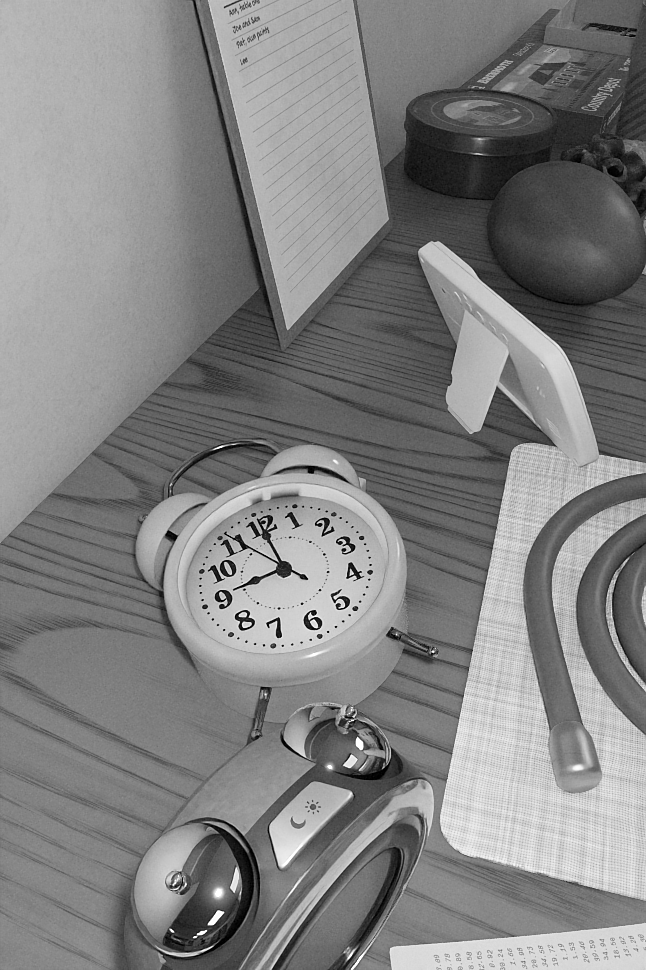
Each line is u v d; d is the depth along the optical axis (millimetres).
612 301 721
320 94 666
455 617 464
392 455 565
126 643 447
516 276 691
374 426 588
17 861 360
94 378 573
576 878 356
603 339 676
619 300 723
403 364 645
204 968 238
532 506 527
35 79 449
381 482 545
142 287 596
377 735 280
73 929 340
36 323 504
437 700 425
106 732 408
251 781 258
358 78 722
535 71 1082
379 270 754
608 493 516
